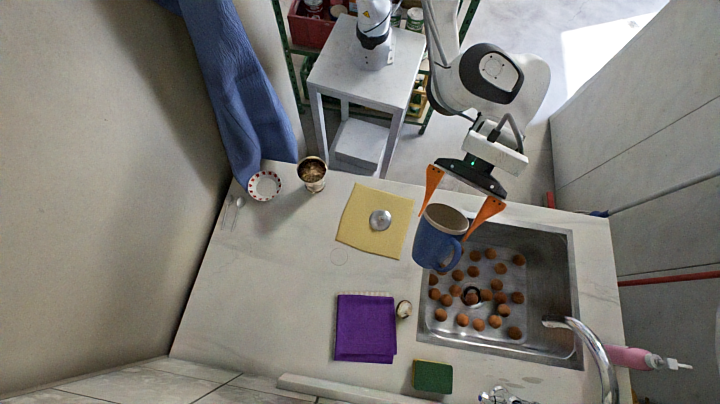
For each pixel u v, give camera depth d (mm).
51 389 430
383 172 1577
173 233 708
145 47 532
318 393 652
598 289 835
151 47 545
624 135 1446
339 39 1185
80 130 441
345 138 1717
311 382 680
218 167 863
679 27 1246
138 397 466
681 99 1189
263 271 820
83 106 439
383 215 883
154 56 556
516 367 756
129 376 549
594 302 822
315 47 1554
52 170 411
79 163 448
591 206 1585
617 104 1523
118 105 498
